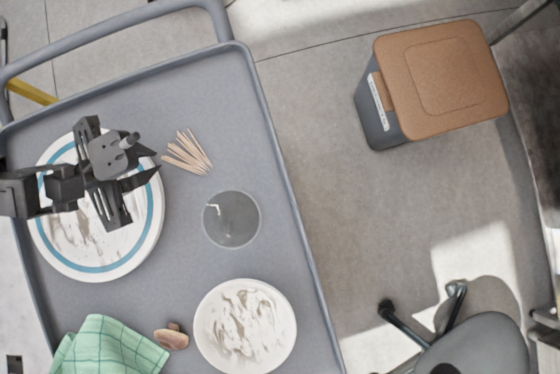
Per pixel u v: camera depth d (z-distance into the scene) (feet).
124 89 2.126
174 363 2.078
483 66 3.434
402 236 5.010
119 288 2.092
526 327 4.961
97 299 2.090
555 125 4.362
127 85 2.119
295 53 5.088
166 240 2.100
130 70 5.087
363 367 4.956
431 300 4.982
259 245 2.098
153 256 2.097
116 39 5.102
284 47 5.091
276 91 5.072
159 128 2.119
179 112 2.121
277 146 2.018
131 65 5.089
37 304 2.004
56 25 5.116
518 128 4.391
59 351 1.982
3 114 2.000
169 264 2.096
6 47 5.110
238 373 1.836
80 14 5.119
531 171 4.358
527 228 5.008
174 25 5.105
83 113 2.123
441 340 3.613
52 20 5.119
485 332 3.566
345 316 4.980
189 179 2.109
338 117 5.060
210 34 5.099
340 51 5.088
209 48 2.036
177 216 2.103
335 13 5.106
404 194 5.027
